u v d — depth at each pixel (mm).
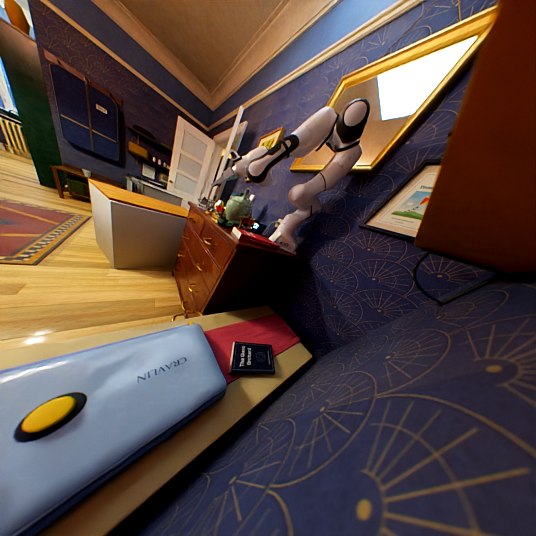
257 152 597
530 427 83
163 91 2005
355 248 663
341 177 595
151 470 258
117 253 1131
